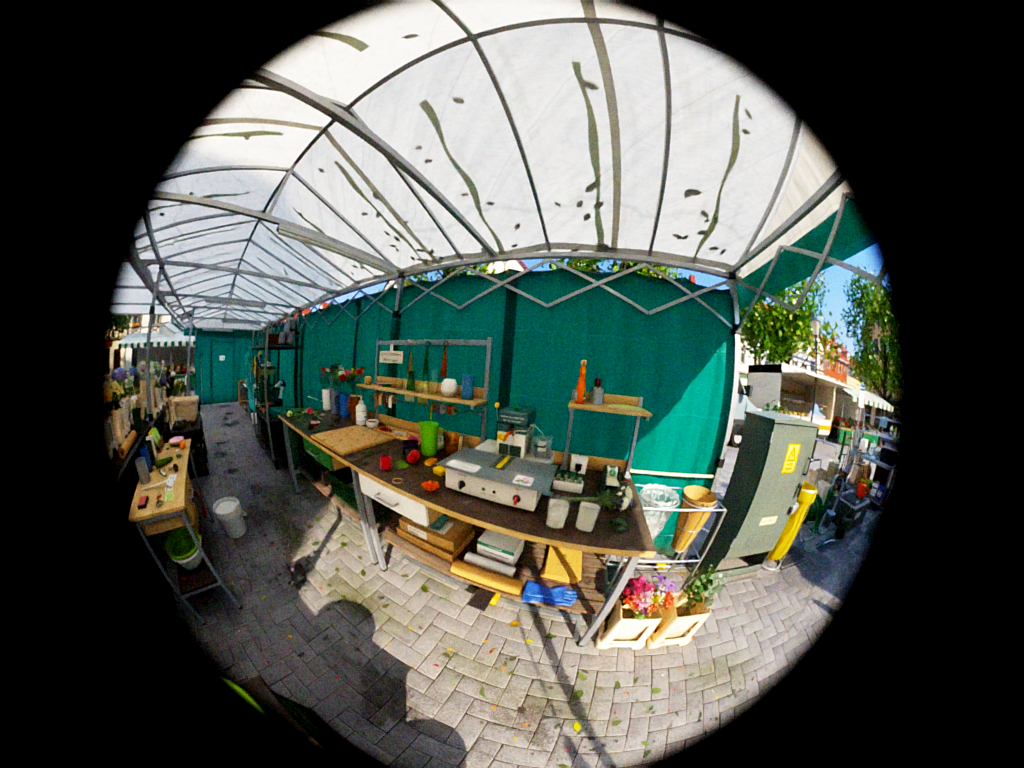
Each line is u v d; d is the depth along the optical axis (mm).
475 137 716
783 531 646
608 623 798
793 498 591
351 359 2429
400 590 1046
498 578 958
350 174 862
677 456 1304
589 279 1394
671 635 548
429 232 1505
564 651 684
